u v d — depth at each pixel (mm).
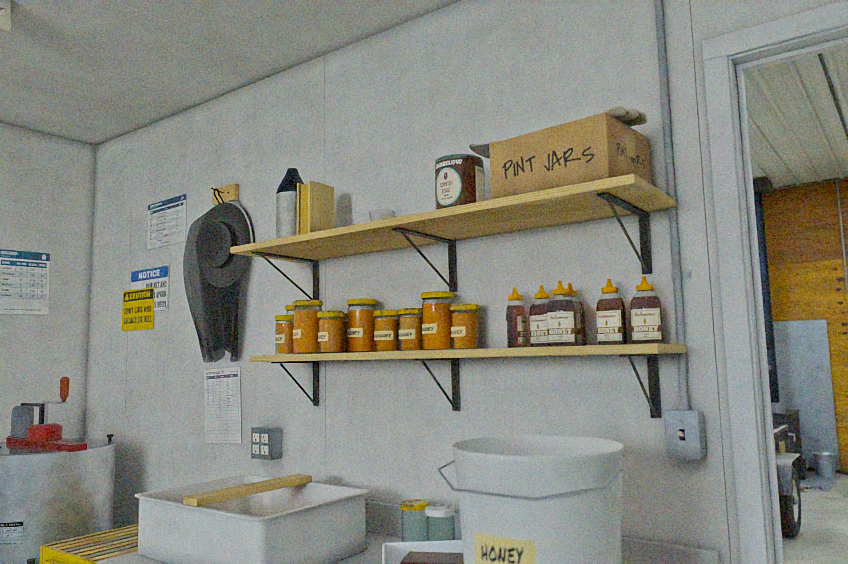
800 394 7874
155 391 2802
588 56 1754
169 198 2863
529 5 1875
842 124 5607
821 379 7760
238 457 2451
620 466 1136
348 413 2148
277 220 2136
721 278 1499
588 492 1068
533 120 1836
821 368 7770
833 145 6616
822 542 4872
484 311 1877
